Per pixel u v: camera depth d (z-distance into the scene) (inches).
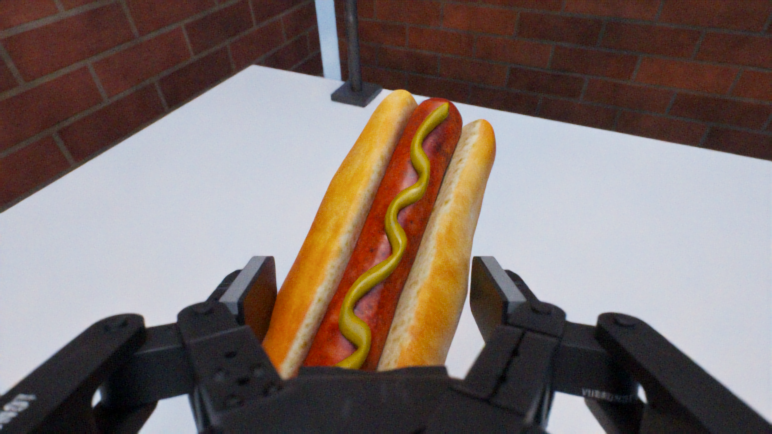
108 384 3.83
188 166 20.53
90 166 20.73
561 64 45.64
